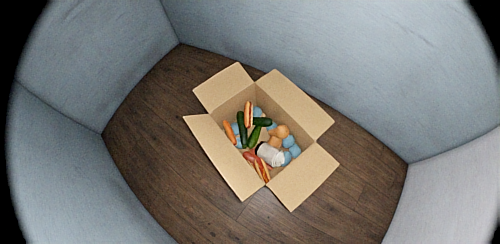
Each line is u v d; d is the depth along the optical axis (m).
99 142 0.777
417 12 0.161
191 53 1.083
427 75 0.292
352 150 0.766
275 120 0.782
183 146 0.811
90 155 0.567
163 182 0.745
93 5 0.268
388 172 0.708
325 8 0.384
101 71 0.647
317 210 0.676
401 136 0.616
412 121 0.494
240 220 0.676
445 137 0.361
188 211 0.693
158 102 0.928
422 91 0.355
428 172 0.491
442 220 0.257
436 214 0.311
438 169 0.417
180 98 0.924
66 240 0.119
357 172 0.724
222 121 0.757
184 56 1.078
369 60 0.455
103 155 0.716
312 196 0.700
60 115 0.416
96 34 0.440
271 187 0.516
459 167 0.266
